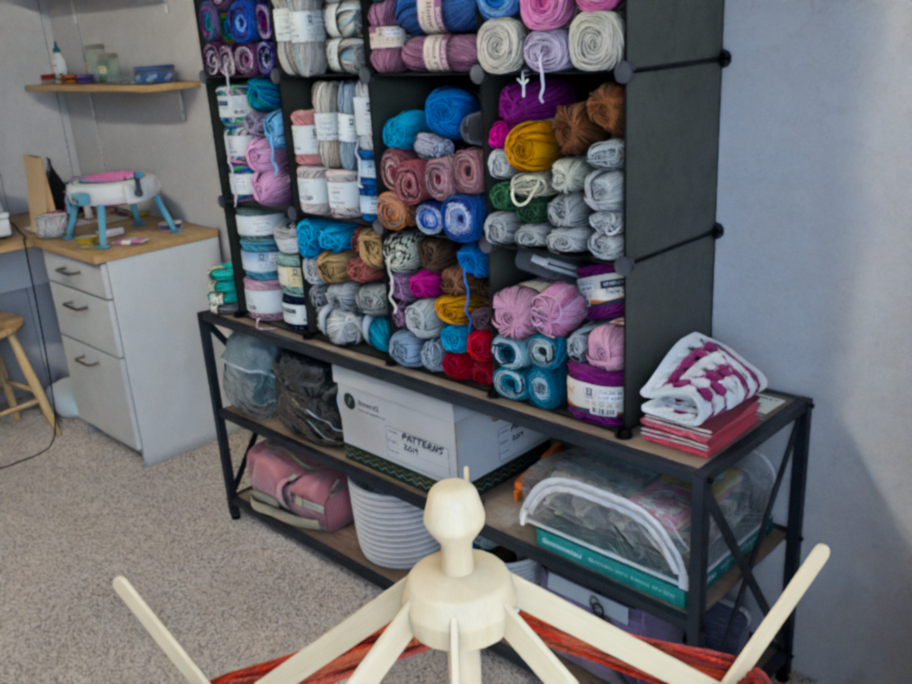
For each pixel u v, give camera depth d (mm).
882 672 1783
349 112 1894
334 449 2265
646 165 1470
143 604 580
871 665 1795
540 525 1774
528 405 1739
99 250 2835
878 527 1702
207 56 2170
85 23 3331
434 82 1920
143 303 2906
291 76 1959
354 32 1781
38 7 3487
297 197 2095
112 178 2887
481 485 1986
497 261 1717
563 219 1543
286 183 2179
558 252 1570
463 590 415
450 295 1829
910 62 1438
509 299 1676
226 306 2421
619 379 1572
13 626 2244
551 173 1580
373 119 1822
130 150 3367
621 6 1369
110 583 2401
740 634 1845
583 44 1408
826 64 1529
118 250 2818
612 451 1555
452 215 1709
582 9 1392
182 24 2879
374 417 2073
